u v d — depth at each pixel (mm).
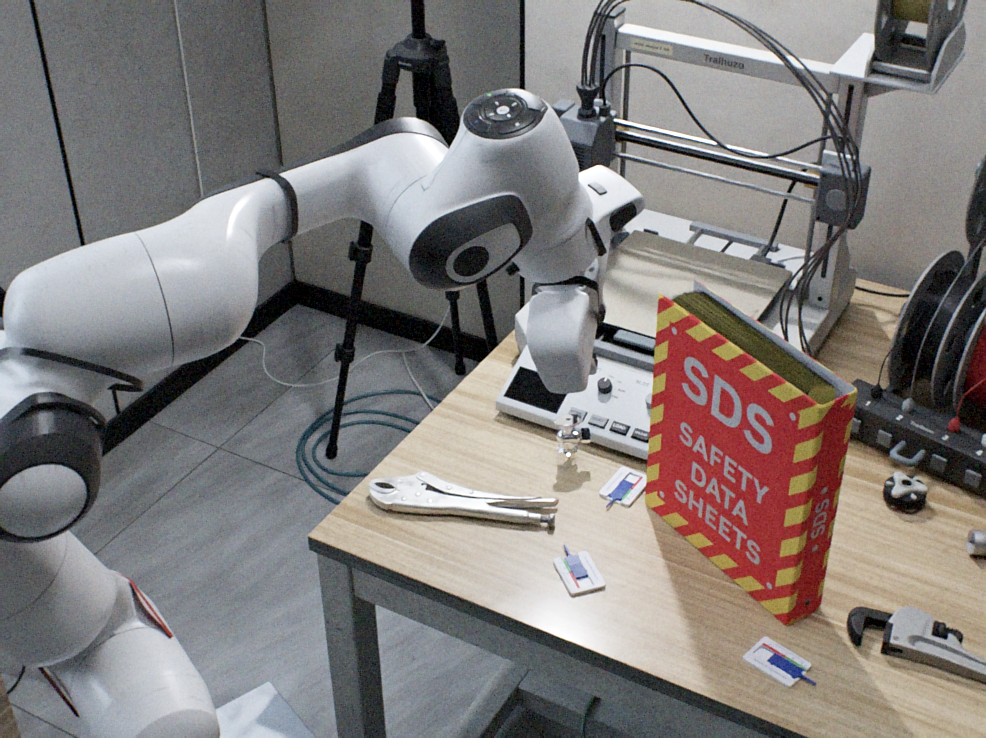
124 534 2825
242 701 1732
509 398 1880
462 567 1658
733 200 2256
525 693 2368
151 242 1077
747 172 2216
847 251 2031
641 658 1539
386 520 1727
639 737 2279
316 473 2963
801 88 2096
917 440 1778
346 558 1689
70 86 2648
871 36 1822
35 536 1057
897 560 1663
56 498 1036
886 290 2151
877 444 1825
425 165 1198
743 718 1484
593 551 1679
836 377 1439
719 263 2023
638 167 2314
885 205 2127
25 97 2558
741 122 2176
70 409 1048
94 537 2818
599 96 1982
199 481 2959
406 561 1667
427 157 1207
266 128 3222
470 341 3286
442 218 1159
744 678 1515
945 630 1545
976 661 1512
